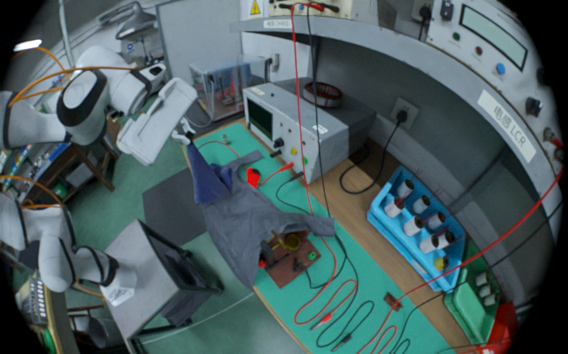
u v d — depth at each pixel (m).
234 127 0.641
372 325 0.216
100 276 0.228
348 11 0.169
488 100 0.051
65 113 0.086
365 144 0.589
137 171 1.489
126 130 0.206
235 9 0.816
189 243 1.054
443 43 0.081
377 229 0.364
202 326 0.682
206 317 0.729
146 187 1.354
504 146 0.129
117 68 0.142
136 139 0.212
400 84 0.394
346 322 0.232
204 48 0.936
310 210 0.411
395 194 0.430
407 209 0.394
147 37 2.267
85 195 1.192
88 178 1.086
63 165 0.665
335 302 0.265
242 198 0.388
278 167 0.504
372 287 0.276
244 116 0.702
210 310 0.765
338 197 0.439
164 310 0.505
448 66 0.078
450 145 0.322
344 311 0.249
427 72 0.105
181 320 0.561
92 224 0.981
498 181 0.170
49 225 0.106
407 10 0.210
